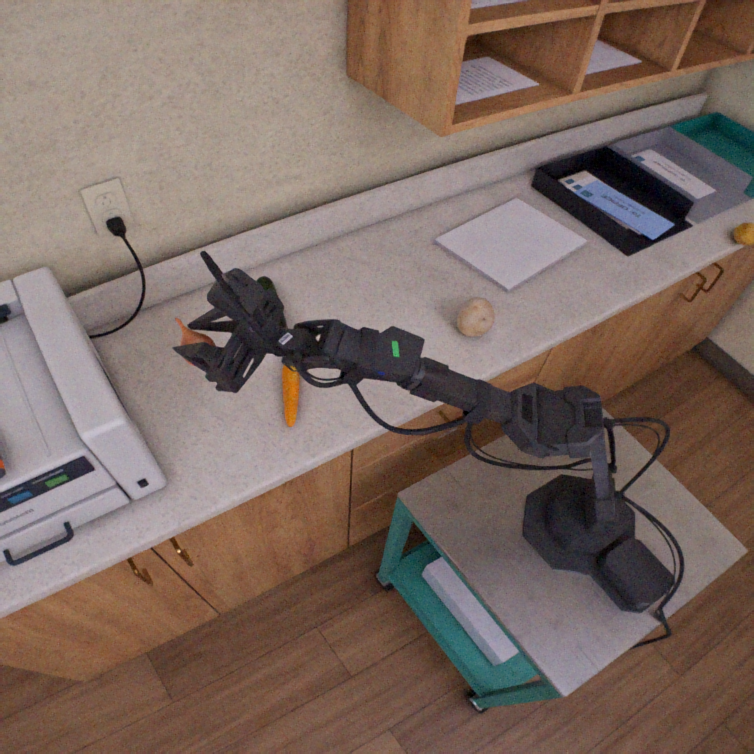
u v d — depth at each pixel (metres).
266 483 0.990
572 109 1.511
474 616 1.397
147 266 1.186
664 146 1.677
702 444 2.069
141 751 1.432
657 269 1.341
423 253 1.341
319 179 1.253
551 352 1.327
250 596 1.587
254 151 1.107
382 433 1.083
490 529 1.074
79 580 0.897
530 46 1.043
